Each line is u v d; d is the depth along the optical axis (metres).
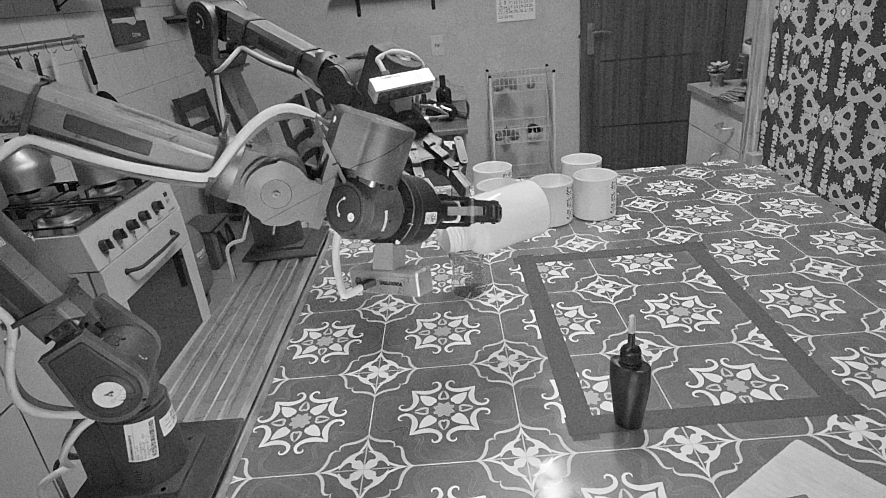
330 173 0.521
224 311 0.914
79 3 2.698
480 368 0.783
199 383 0.740
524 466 0.620
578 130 3.914
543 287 0.970
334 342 0.874
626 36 3.497
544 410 0.696
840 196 1.151
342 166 0.521
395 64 0.822
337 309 0.965
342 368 0.812
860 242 1.014
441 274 1.047
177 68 3.589
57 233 1.590
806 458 0.595
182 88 3.633
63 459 0.560
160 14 3.433
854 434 0.619
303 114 0.518
